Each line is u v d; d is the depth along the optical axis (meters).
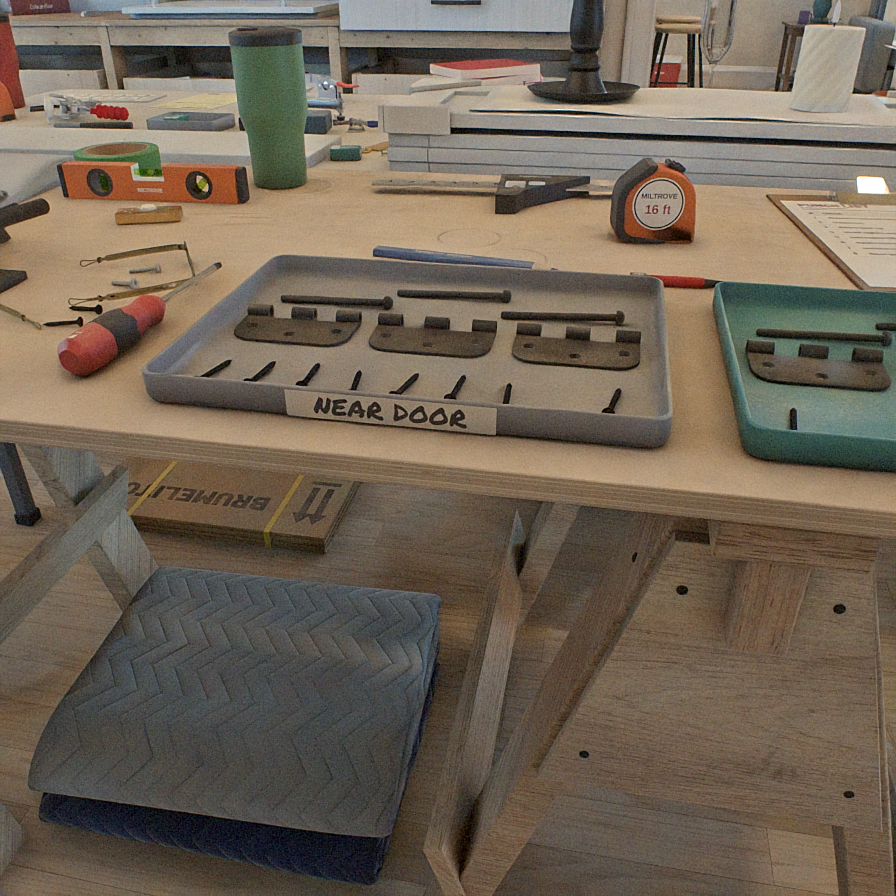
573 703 0.633
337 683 1.099
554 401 0.511
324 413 0.495
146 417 0.504
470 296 0.655
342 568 1.579
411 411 0.482
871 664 0.542
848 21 6.611
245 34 0.891
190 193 0.934
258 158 0.970
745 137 1.016
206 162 1.172
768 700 0.576
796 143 1.026
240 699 1.078
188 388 0.506
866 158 0.999
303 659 1.138
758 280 0.708
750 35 6.803
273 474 1.792
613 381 0.534
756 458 0.460
